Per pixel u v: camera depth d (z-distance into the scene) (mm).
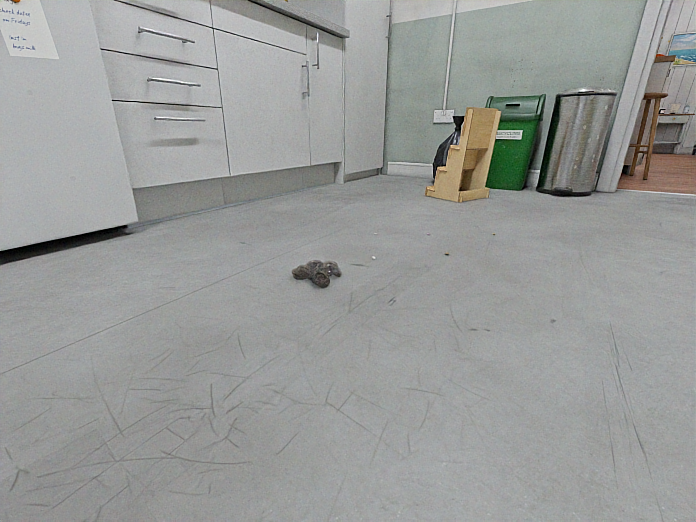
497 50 2172
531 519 325
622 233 1241
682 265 946
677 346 589
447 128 2477
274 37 1599
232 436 412
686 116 5285
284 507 334
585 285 820
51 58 915
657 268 925
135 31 1110
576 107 1806
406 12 2387
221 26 1362
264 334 617
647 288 806
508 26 2105
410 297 757
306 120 1905
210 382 499
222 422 431
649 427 427
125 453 389
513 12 2071
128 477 362
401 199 1832
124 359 548
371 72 2385
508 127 2023
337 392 481
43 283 816
